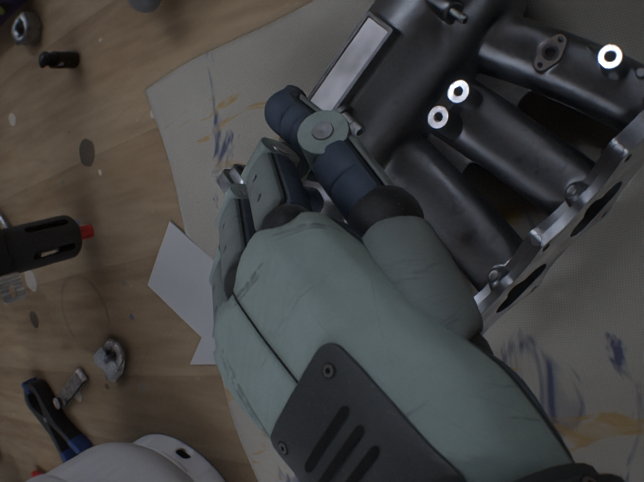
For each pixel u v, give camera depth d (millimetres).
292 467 117
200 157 398
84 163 473
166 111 405
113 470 417
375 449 96
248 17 350
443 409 94
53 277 543
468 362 100
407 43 233
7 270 396
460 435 91
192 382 463
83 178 479
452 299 112
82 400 572
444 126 240
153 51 400
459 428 92
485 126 244
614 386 283
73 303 534
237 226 150
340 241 119
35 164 517
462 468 89
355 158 136
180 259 431
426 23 228
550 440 96
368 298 110
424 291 111
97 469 416
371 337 105
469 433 91
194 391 465
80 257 508
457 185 259
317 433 108
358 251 119
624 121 219
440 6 219
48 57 420
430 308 110
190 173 406
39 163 513
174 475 435
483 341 114
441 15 222
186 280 433
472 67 245
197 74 381
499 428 91
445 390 96
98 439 575
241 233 147
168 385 482
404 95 243
